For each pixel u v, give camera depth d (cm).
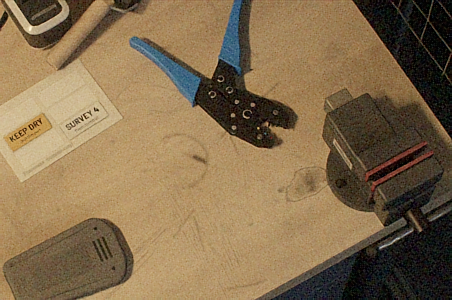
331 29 147.2
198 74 146.1
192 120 143.5
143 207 139.2
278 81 144.8
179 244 136.9
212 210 138.4
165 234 137.6
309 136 141.3
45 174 142.1
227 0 150.2
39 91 146.7
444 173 137.9
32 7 145.4
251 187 139.2
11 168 142.8
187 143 142.3
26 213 140.1
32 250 136.7
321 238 135.8
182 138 142.6
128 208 139.4
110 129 143.9
